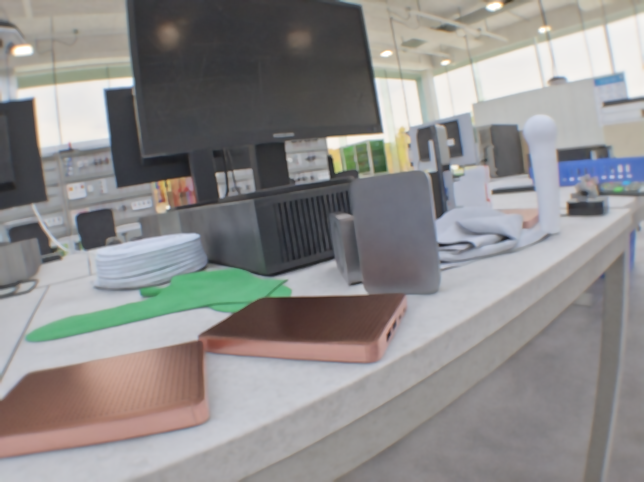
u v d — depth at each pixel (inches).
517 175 75.56
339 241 15.22
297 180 279.32
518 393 49.89
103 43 405.67
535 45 538.86
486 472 36.68
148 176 43.02
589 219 19.08
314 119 28.85
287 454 6.75
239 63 25.32
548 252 14.21
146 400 6.80
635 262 90.69
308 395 7.24
